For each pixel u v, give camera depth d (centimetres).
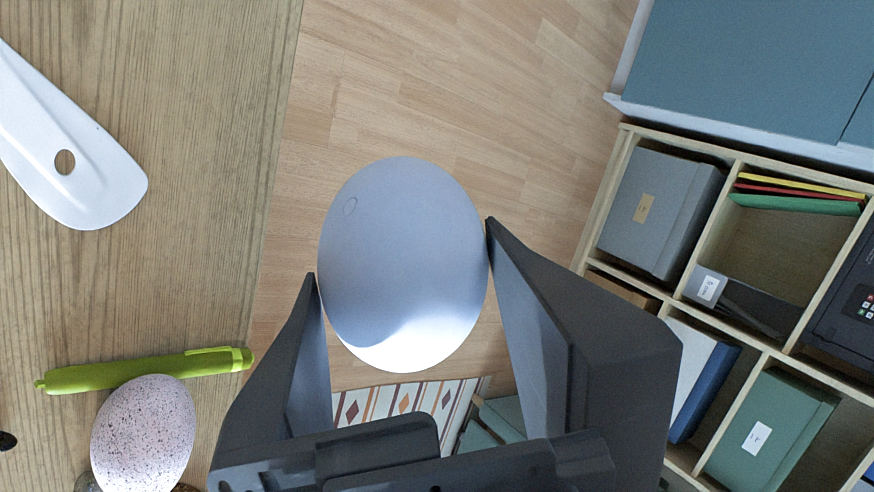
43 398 26.7
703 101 123.9
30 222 22.4
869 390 117.5
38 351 25.4
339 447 10.9
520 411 180.9
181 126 23.8
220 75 23.5
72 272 24.5
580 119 150.7
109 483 25.7
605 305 10.1
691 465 156.7
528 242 166.0
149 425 24.5
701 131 140.5
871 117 93.4
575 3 126.9
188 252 27.2
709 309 159.8
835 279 115.0
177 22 21.5
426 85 116.1
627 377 9.1
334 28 98.7
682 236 150.2
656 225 157.8
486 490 9.1
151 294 27.2
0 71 18.7
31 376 25.8
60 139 21.1
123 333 27.4
